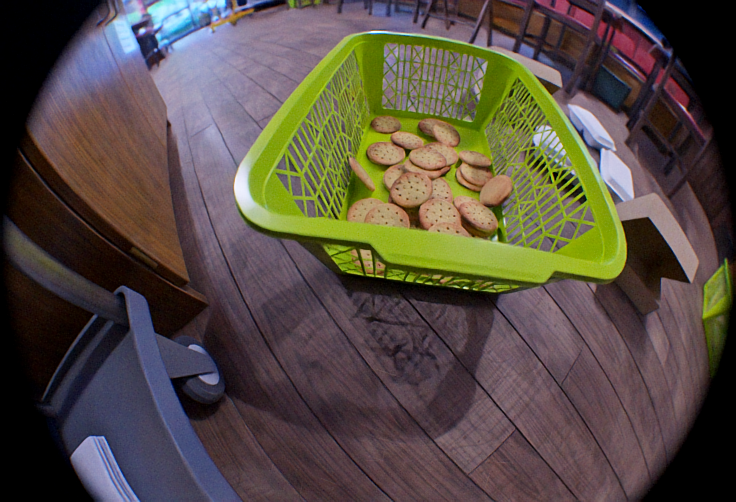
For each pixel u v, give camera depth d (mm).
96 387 110
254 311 335
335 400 282
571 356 288
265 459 237
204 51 1265
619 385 243
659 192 506
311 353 310
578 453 202
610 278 129
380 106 511
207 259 374
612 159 431
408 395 284
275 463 235
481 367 296
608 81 726
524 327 318
